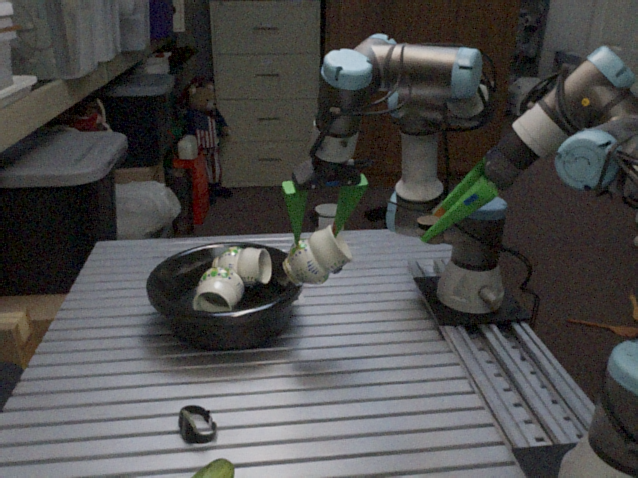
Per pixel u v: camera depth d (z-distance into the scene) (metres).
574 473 0.660
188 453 0.787
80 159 1.618
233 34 3.865
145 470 0.759
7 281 1.663
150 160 2.817
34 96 1.543
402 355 1.005
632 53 4.128
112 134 1.862
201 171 3.657
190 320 0.931
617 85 0.654
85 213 1.605
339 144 0.744
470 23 3.863
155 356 0.991
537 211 3.934
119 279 1.246
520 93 6.607
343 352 1.004
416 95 0.926
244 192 4.263
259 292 1.126
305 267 0.903
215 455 0.784
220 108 4.073
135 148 2.771
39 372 0.948
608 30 4.359
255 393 0.910
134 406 0.873
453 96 0.717
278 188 4.349
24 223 1.574
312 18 3.868
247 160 4.259
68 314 1.114
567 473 0.672
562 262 3.214
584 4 6.442
